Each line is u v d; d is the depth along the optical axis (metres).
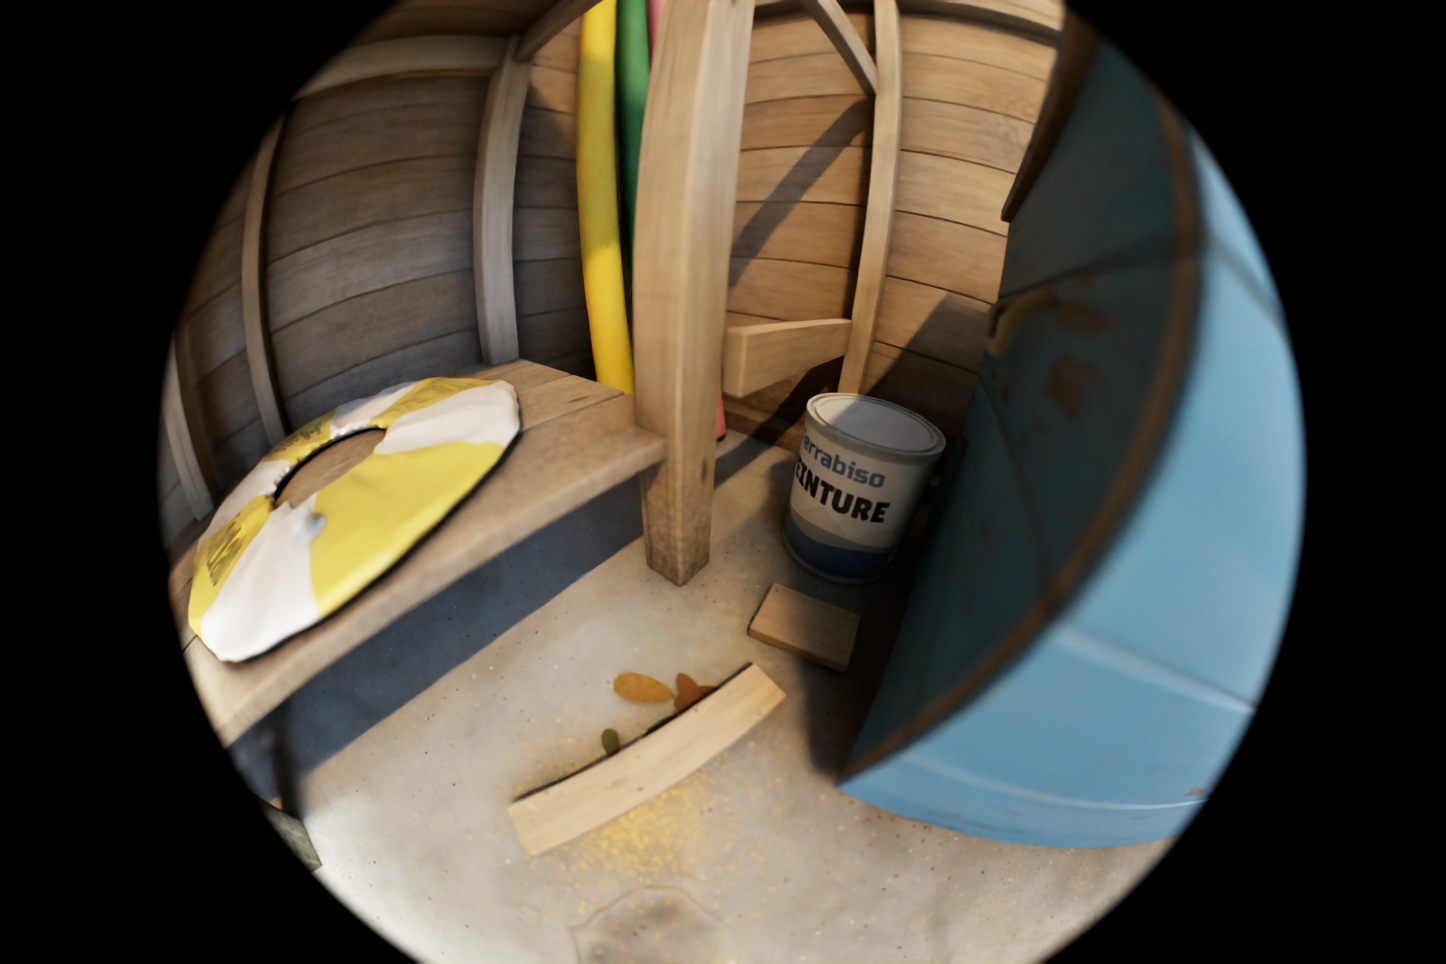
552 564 0.396
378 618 0.115
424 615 0.287
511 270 0.443
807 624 0.338
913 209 0.415
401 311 0.384
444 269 0.421
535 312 0.630
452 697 0.221
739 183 0.551
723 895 0.124
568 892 0.104
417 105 0.175
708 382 0.293
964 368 0.486
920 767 0.116
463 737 0.192
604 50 0.259
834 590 0.404
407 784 0.126
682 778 0.204
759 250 0.602
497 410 0.280
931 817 0.132
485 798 0.152
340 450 0.229
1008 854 0.104
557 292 0.653
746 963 0.066
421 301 0.411
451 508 0.188
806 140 0.441
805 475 0.398
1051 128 0.071
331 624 0.089
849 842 0.161
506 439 0.246
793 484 0.443
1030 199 0.163
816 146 0.442
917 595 0.295
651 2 0.244
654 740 0.222
